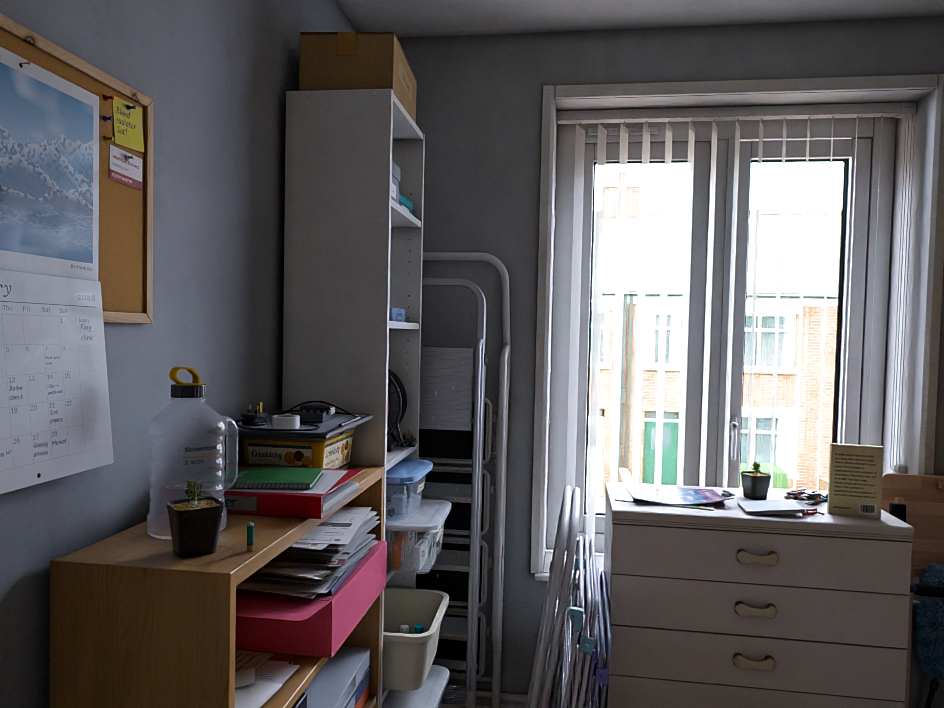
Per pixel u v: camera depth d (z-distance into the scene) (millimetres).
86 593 993
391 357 2138
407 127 1979
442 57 2404
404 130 2009
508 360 2380
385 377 1749
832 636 1832
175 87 1312
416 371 2128
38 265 971
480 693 2448
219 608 964
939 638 2119
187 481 1044
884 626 1813
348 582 1442
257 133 1654
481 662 2343
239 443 1606
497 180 2390
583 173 2512
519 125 2374
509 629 2436
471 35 2387
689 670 1888
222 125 1490
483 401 2248
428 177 2424
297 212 1768
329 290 1763
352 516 1624
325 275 1763
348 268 1753
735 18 2221
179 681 977
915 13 2164
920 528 2204
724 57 2271
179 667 976
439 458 2367
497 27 2323
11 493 952
